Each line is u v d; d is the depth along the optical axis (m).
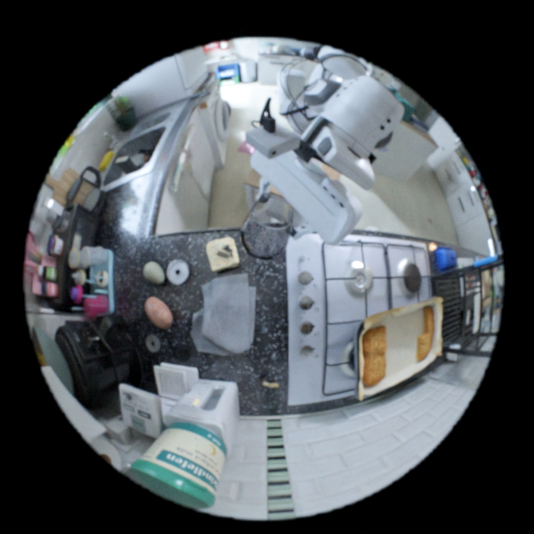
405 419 0.300
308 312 0.547
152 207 0.601
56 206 0.262
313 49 0.140
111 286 0.554
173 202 0.786
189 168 0.920
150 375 0.526
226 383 0.497
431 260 0.571
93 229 0.558
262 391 0.524
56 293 0.351
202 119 0.936
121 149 0.688
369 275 0.554
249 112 1.750
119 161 0.626
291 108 0.456
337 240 0.259
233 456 0.296
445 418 0.161
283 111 0.485
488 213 0.620
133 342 0.509
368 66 0.720
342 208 0.234
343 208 0.232
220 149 1.358
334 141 0.158
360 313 0.548
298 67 1.311
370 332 0.466
